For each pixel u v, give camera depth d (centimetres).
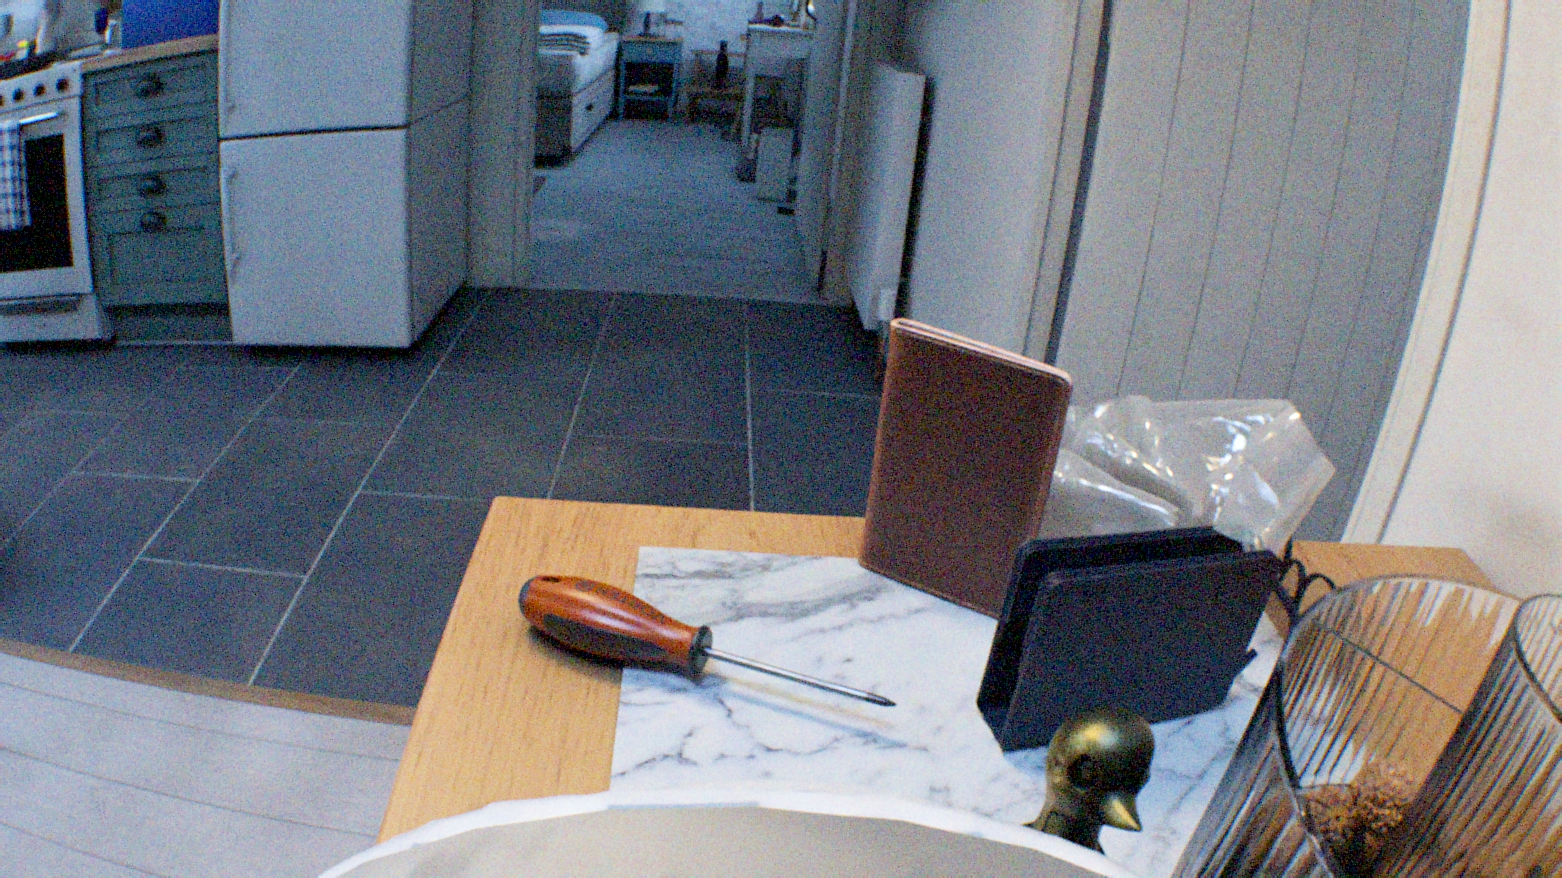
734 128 555.6
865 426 229.1
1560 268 41.5
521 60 260.5
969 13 187.0
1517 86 42.8
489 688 33.7
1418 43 127.3
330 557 162.5
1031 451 36.5
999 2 164.8
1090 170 148.4
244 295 225.1
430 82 221.8
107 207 211.9
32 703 115.1
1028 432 36.2
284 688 131.8
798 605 40.0
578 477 196.1
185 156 208.5
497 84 263.6
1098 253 148.1
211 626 140.8
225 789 112.0
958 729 34.2
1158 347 156.6
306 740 123.5
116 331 237.1
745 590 40.5
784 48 489.0
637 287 302.6
